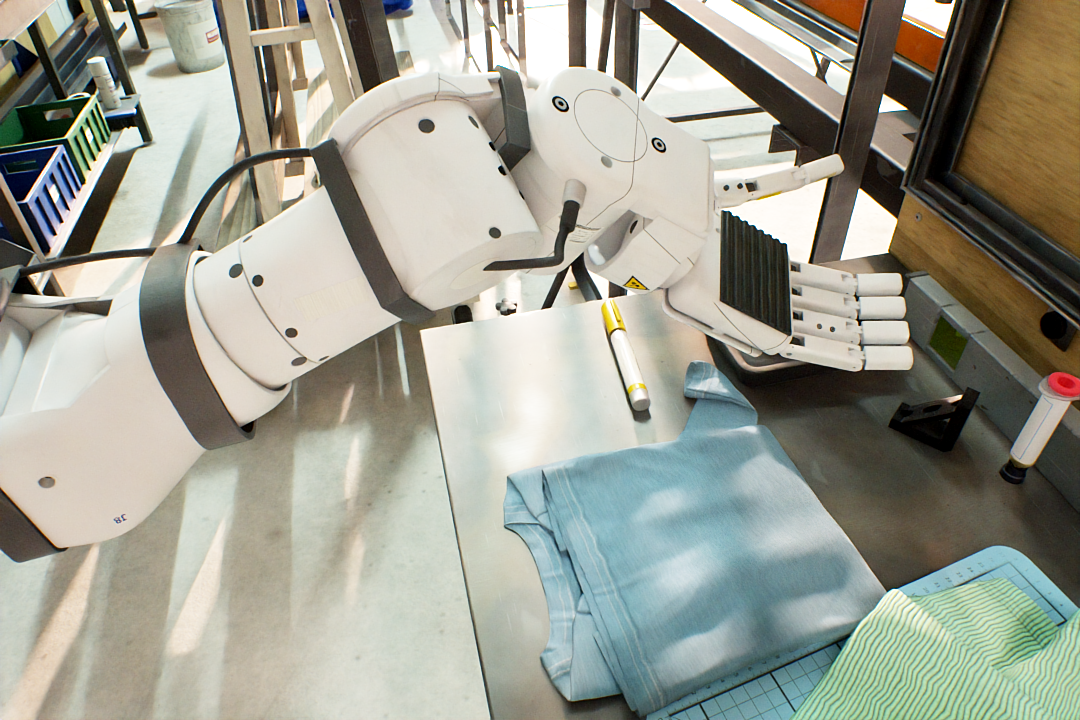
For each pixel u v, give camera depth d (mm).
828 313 490
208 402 350
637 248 409
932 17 4370
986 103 623
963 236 642
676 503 532
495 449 595
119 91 3793
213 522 1630
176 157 3117
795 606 461
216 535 1602
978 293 675
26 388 350
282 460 1767
